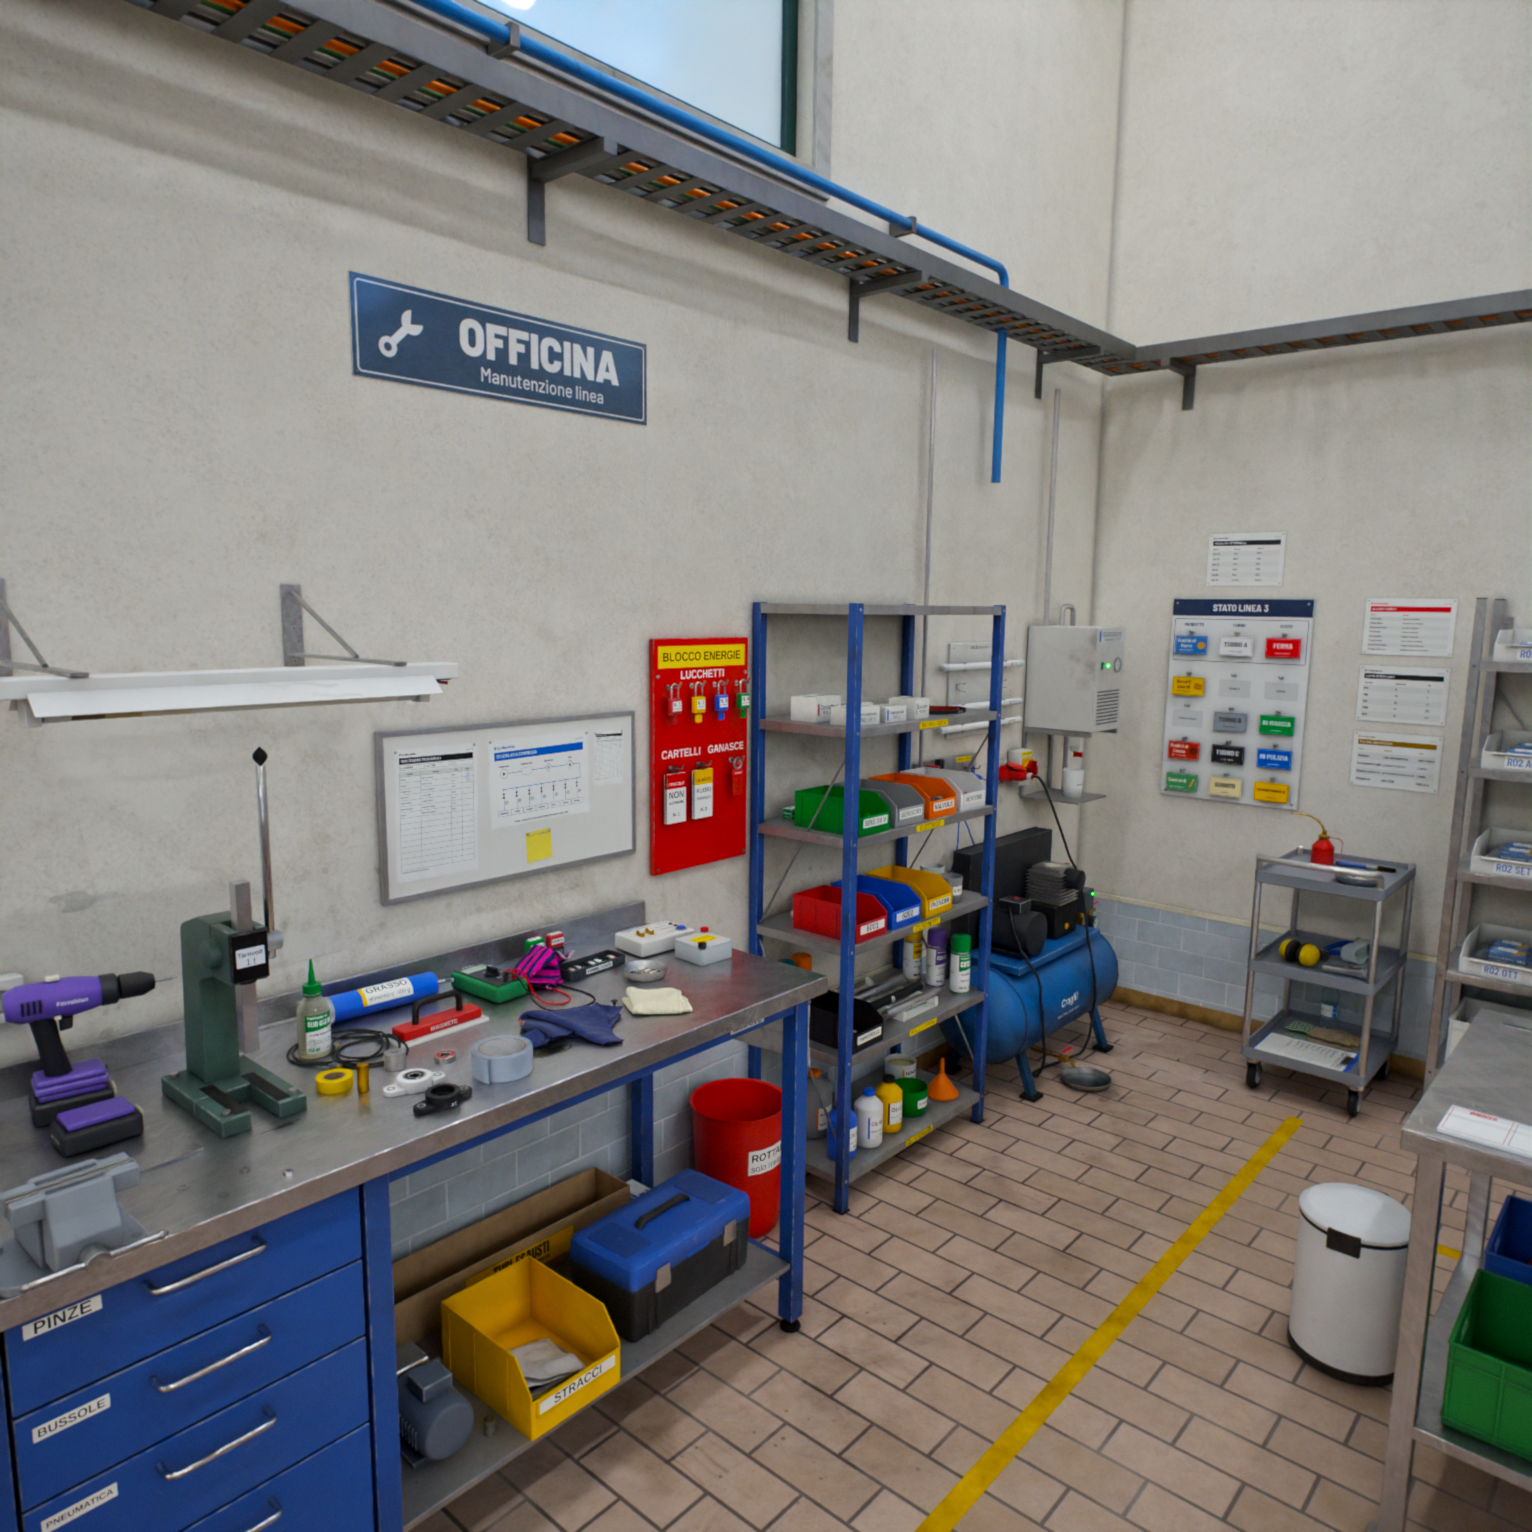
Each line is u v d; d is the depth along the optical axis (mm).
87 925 1957
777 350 3145
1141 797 4783
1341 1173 3463
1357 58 3964
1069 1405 2441
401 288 2268
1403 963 4053
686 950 2640
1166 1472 2255
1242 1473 2255
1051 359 4213
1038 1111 3862
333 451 2200
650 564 2869
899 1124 3464
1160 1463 2278
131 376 1916
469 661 2490
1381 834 4174
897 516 3672
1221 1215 3213
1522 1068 2207
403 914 2433
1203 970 4675
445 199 2323
